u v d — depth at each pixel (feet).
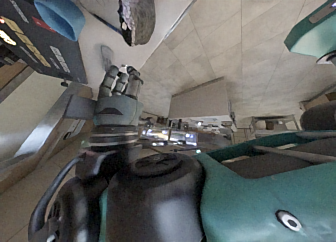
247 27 2.149
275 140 0.245
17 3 0.633
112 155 0.236
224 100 3.463
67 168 0.207
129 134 0.296
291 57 2.733
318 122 0.252
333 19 0.607
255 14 1.915
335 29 0.654
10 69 1.481
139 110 0.327
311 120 0.267
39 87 4.191
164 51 3.064
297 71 3.204
